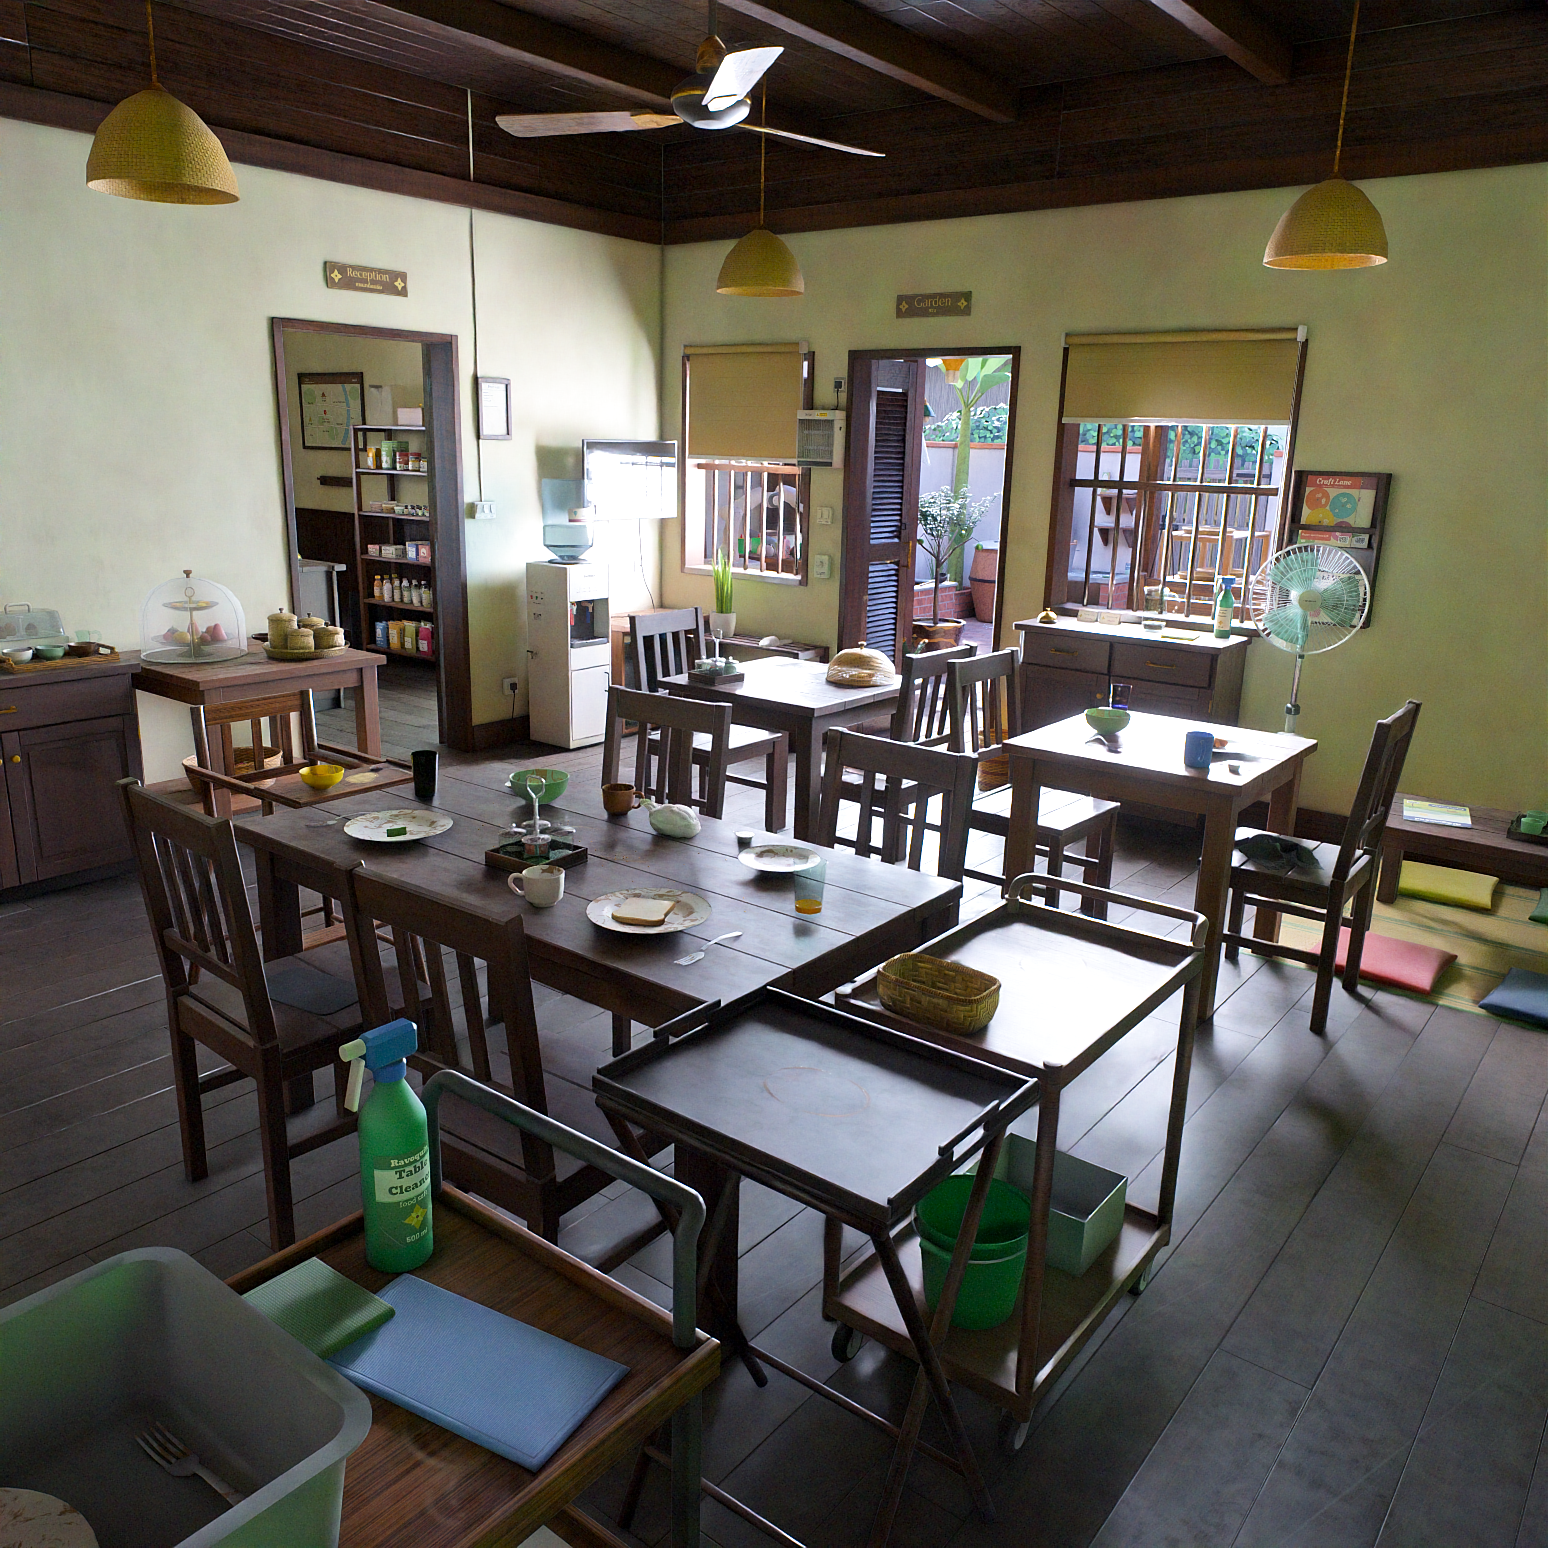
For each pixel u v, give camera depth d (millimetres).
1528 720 4915
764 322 6780
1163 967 2346
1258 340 5253
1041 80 5568
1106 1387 2281
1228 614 5389
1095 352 5685
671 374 7244
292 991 2743
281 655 5032
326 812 3055
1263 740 4048
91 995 3729
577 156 6523
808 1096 1780
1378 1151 3075
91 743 4497
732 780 5444
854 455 6620
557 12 4835
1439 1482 2088
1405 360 4944
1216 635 5429
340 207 5550
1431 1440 2177
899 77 5077
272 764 5168
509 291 6341
